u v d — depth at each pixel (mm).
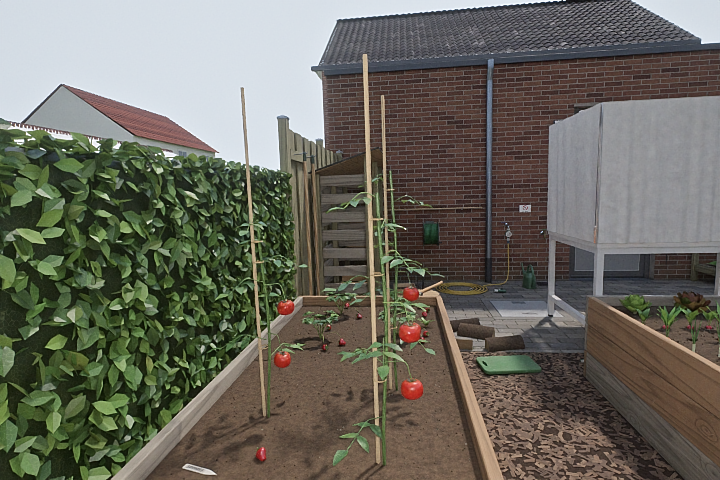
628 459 1853
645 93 5058
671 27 13270
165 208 1488
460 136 5379
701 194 2766
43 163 991
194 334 1616
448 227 5547
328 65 13533
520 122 5272
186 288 1624
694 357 1638
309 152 3829
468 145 5382
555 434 2065
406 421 1348
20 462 914
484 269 5557
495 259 5522
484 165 5389
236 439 1276
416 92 5376
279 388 1610
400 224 5615
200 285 1683
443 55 13208
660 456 1872
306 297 2806
